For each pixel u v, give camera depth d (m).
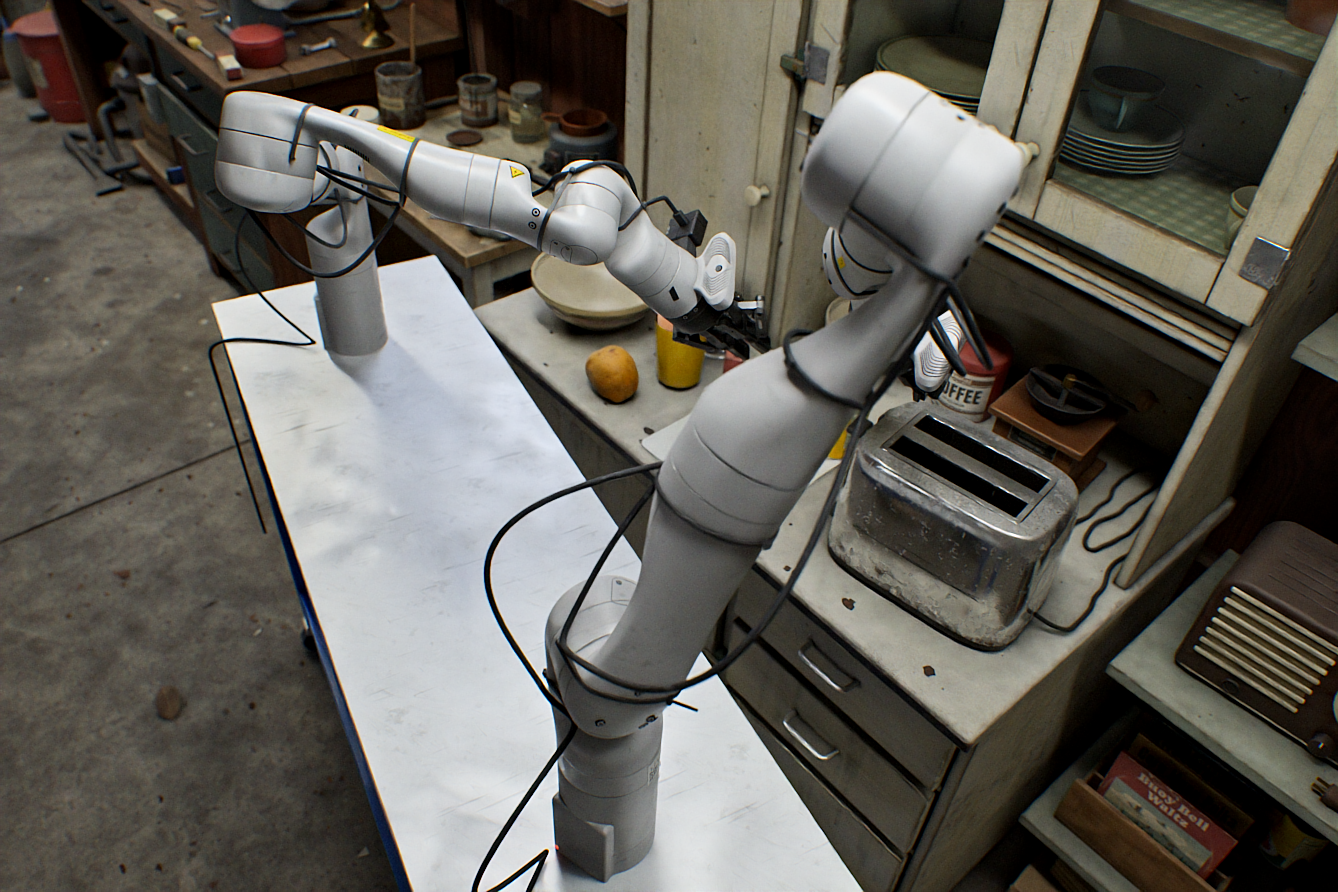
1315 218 0.940
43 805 1.879
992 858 1.899
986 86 1.135
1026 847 1.918
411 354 1.537
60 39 3.888
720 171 1.560
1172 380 1.441
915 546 1.185
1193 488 1.235
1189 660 1.288
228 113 0.928
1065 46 1.044
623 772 0.824
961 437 1.225
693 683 0.618
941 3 1.437
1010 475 1.201
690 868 0.949
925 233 0.534
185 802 1.902
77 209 3.570
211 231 3.087
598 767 0.817
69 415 2.726
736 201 1.559
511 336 1.653
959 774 1.258
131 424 2.710
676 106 1.578
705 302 1.130
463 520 1.278
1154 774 1.429
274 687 2.107
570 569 1.225
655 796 0.904
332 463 1.346
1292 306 1.066
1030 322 1.592
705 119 1.538
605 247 0.998
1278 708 1.221
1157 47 1.269
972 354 1.482
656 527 0.672
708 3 1.432
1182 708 1.263
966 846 1.587
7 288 3.173
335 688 1.875
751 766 1.034
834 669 1.349
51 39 3.869
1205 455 1.177
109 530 2.416
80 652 2.146
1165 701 1.270
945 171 0.523
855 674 1.315
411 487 1.319
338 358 1.521
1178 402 1.447
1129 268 1.090
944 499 1.132
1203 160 1.282
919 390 1.129
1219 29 0.970
